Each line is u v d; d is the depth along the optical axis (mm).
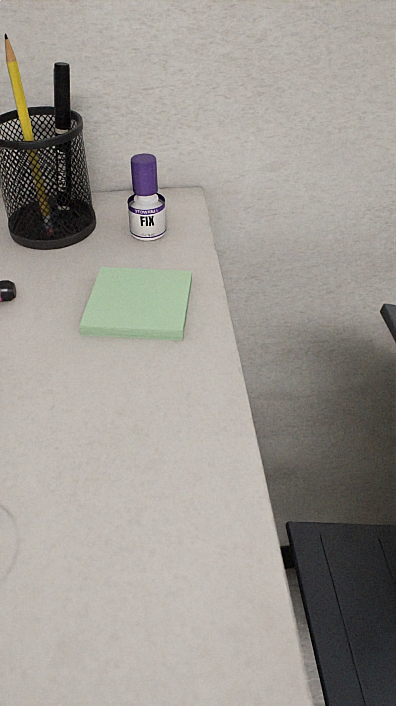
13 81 402
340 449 942
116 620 263
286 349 771
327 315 736
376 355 795
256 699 238
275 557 287
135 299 432
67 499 313
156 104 533
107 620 263
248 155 576
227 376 383
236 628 260
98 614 266
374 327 758
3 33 478
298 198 615
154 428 350
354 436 921
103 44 492
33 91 514
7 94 513
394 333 344
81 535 296
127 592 274
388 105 552
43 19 474
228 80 523
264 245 653
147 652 253
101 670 247
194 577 279
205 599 271
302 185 605
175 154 569
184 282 448
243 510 307
